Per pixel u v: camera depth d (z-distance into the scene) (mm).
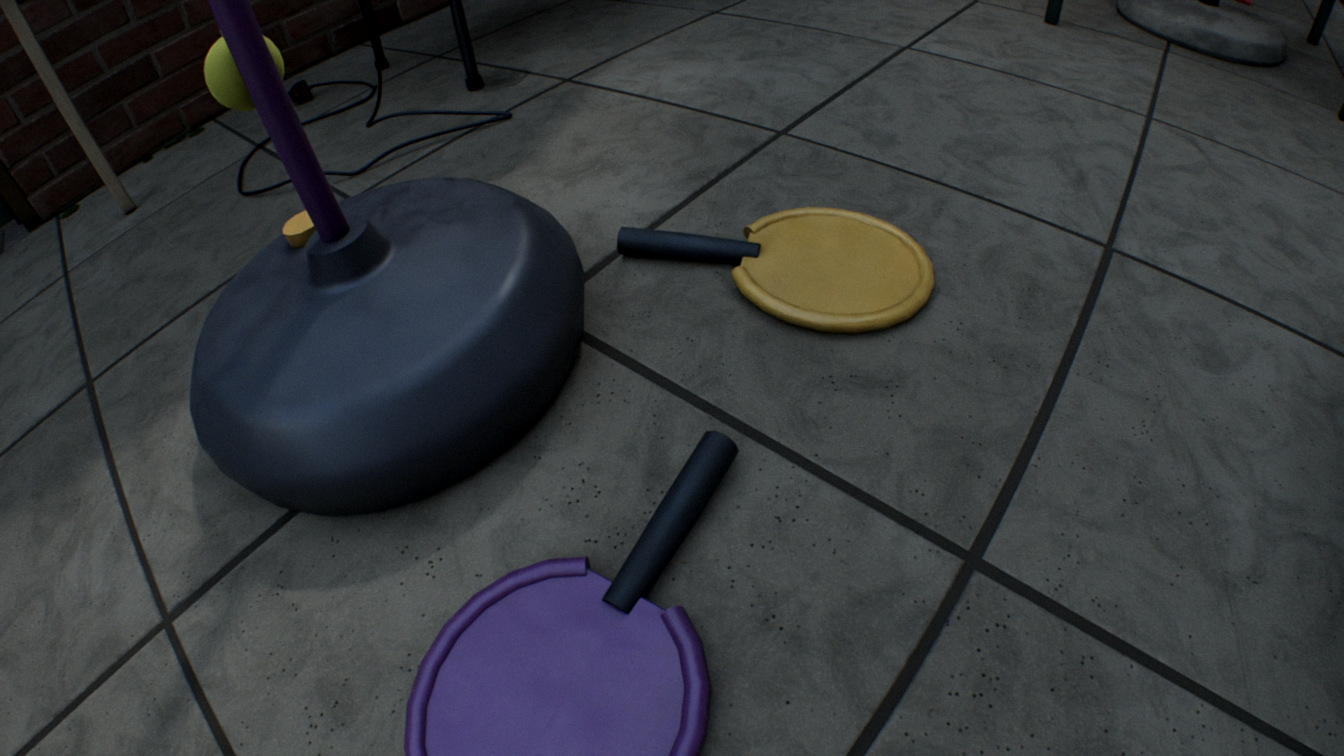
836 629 380
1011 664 344
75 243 982
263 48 382
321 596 434
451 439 448
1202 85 903
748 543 432
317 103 1230
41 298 852
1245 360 474
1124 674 322
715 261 642
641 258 675
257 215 890
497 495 485
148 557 469
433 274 508
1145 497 404
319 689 382
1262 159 718
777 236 646
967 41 1068
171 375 645
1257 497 381
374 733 360
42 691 377
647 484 477
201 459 545
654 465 489
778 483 464
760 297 579
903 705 340
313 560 457
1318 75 954
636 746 331
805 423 501
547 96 1037
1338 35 1174
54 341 745
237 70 397
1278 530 359
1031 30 1109
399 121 1060
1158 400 462
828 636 378
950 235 646
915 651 364
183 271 810
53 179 1089
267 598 435
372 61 1385
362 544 464
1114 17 1177
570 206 765
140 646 410
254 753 350
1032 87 904
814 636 379
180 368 651
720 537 439
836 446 481
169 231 918
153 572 457
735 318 594
